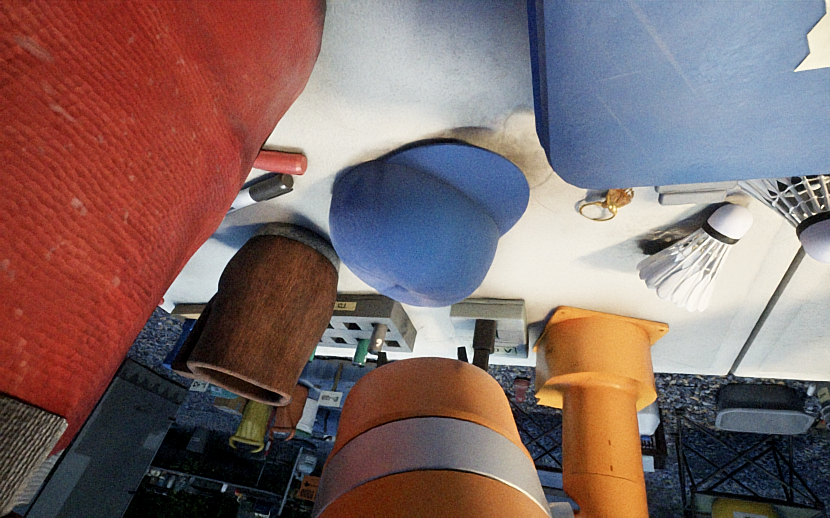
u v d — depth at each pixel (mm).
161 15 136
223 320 396
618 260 409
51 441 113
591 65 141
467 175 330
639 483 409
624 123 156
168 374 4424
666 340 510
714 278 340
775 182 274
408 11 261
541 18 138
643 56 136
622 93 147
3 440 100
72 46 111
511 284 479
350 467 121
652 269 359
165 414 4466
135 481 4145
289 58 221
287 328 406
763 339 468
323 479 131
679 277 342
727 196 324
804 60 127
